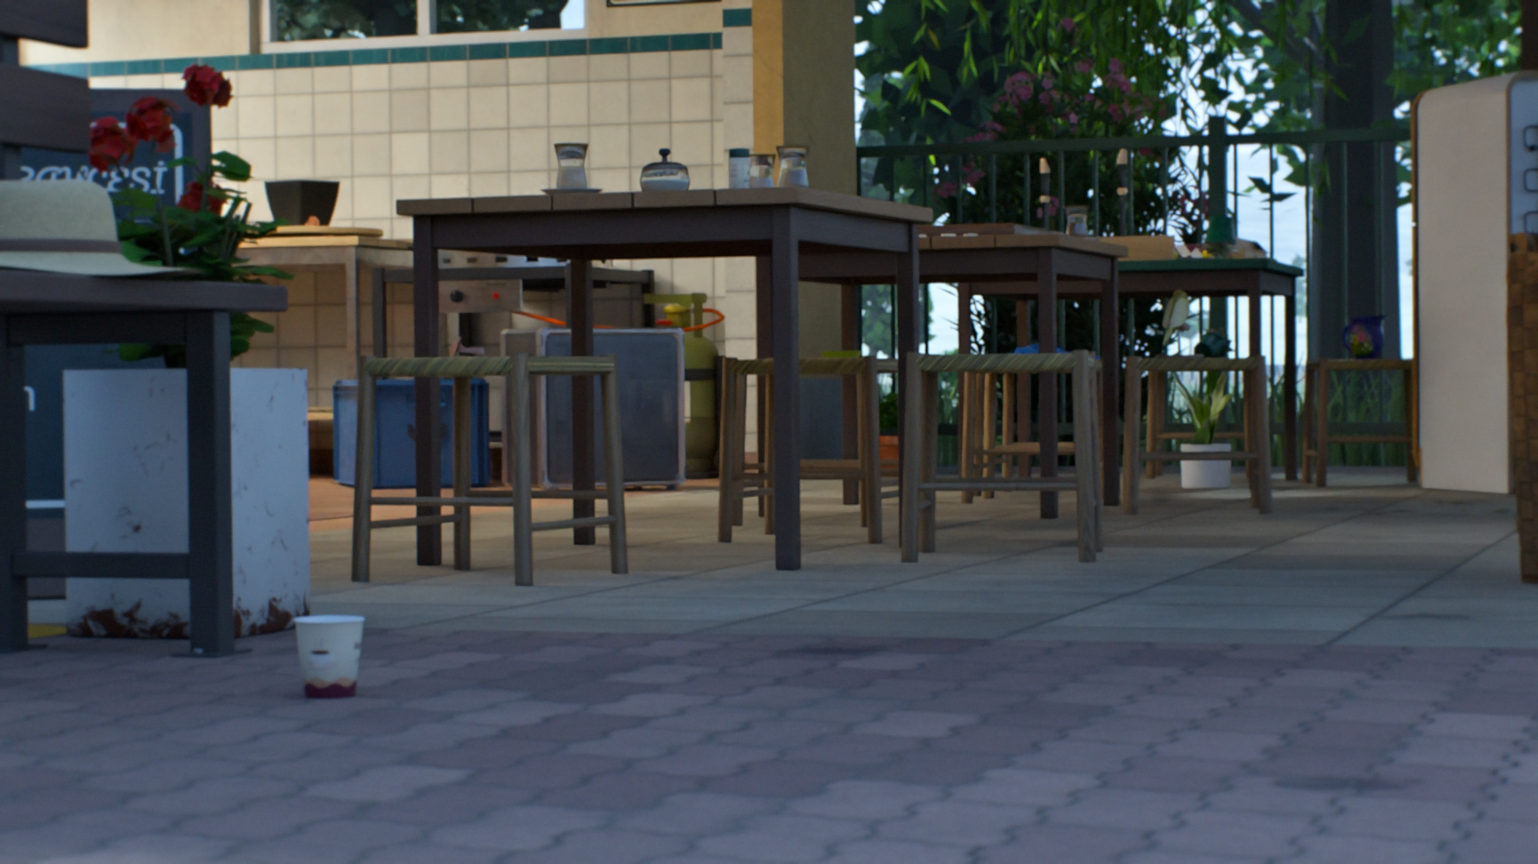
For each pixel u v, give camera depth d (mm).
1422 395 8440
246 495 3865
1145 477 9619
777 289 5113
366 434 4926
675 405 8898
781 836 2141
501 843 2122
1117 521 6729
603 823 2213
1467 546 5630
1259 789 2360
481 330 10676
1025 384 9438
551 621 4080
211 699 3111
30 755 2654
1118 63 11357
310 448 10892
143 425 3848
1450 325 8274
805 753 2615
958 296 8651
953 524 6664
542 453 8691
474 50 10660
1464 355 8199
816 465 6611
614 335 8804
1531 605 4193
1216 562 5223
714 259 10403
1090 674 3283
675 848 2091
